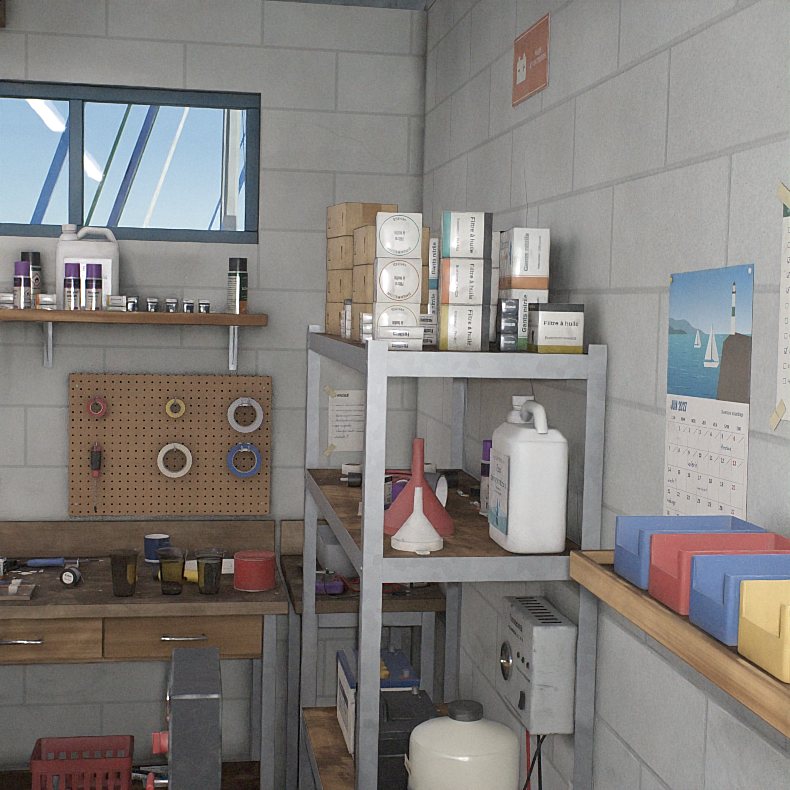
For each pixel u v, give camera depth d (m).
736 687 1.152
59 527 4.032
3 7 3.862
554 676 2.416
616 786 2.201
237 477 4.112
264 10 4.034
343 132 4.107
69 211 4.024
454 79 3.663
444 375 2.234
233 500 4.116
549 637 2.408
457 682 3.506
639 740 2.091
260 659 4.143
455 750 1.922
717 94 1.812
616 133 2.245
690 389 1.894
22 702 4.072
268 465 4.126
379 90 4.116
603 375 2.282
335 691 4.245
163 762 4.134
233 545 4.131
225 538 4.125
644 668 2.072
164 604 3.477
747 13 1.717
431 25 4.035
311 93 4.080
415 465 2.513
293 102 4.072
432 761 1.931
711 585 1.377
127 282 4.027
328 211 3.277
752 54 1.699
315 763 3.043
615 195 2.245
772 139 1.637
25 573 3.796
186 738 1.850
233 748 4.201
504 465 2.342
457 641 3.513
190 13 3.996
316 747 3.151
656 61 2.054
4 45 3.910
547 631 2.406
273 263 4.101
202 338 4.080
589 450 2.288
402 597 3.609
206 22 4.007
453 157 3.663
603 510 2.288
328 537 4.164
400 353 2.218
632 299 2.151
